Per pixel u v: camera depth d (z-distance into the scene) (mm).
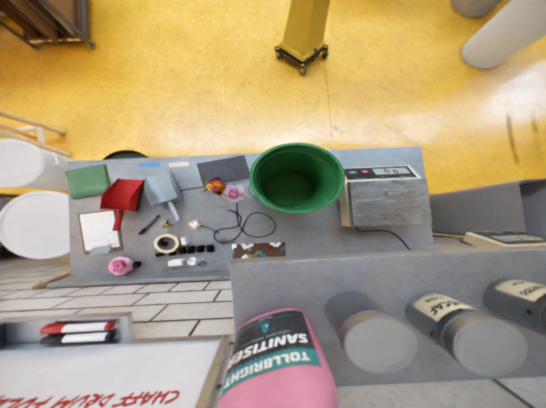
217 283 668
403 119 1724
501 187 1063
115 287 673
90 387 255
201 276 689
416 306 239
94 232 770
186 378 263
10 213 978
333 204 781
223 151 1706
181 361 295
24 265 1128
